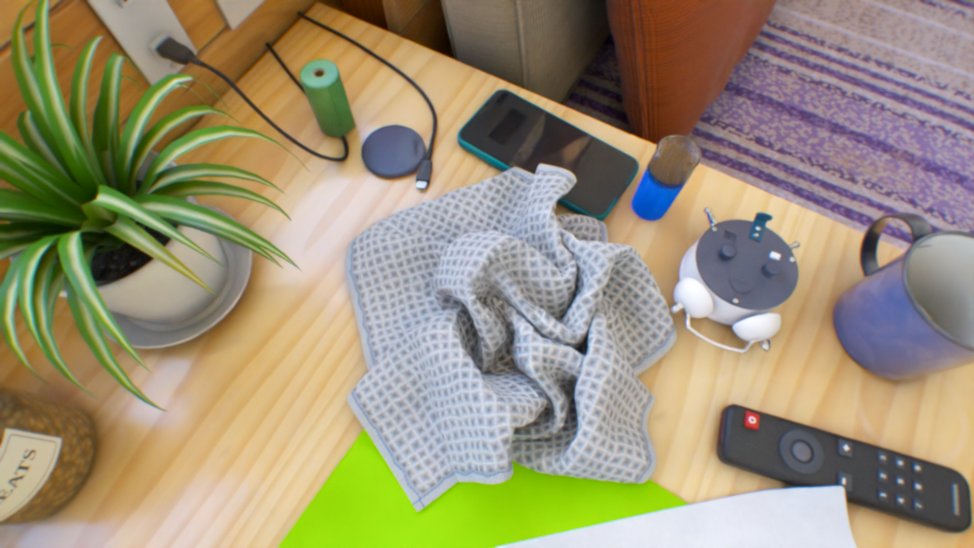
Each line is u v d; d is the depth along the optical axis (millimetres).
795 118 661
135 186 330
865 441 364
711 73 540
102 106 316
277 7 501
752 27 600
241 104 483
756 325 365
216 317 383
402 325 391
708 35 497
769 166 632
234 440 361
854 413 372
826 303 406
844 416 371
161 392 374
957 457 360
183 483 350
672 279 414
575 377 351
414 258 401
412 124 475
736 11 510
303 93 489
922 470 342
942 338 317
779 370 384
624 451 331
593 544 334
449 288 355
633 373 349
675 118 553
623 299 392
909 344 338
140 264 328
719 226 394
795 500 343
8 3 315
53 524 339
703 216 438
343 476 351
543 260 357
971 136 654
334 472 352
